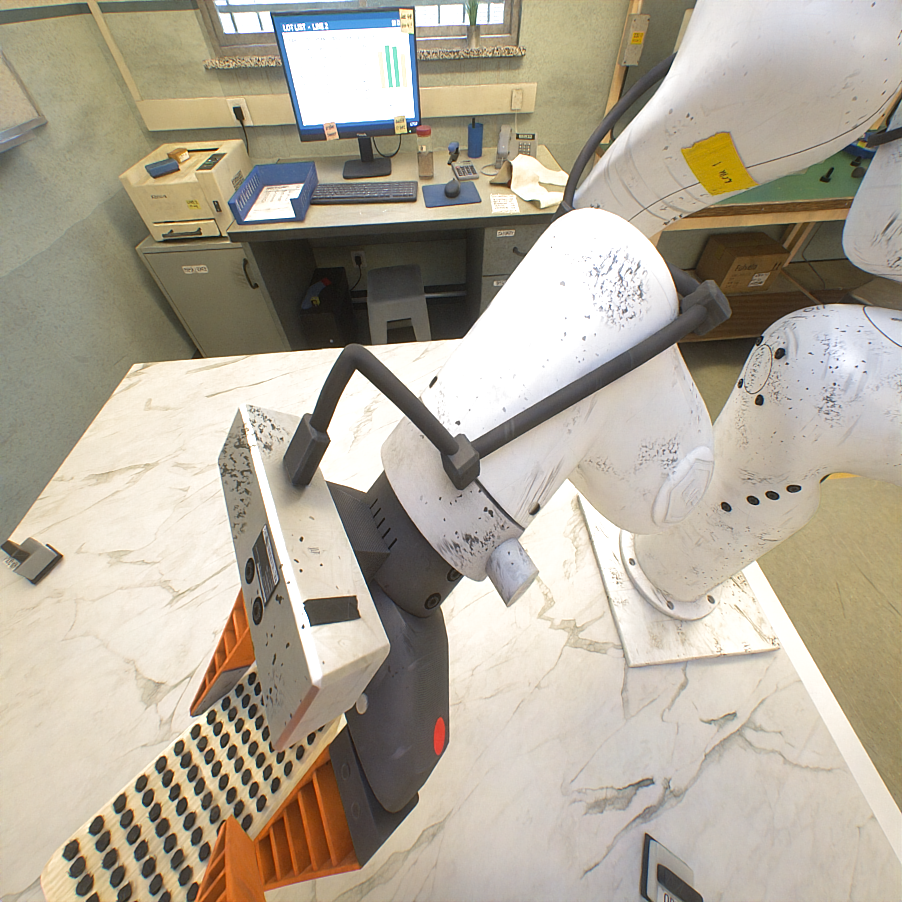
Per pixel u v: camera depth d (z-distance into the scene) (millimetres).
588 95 1576
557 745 346
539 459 126
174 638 408
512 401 122
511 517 142
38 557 441
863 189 207
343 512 123
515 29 1450
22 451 1041
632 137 159
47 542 482
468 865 301
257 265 1281
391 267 1590
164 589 441
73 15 1260
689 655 379
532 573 130
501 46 1460
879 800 321
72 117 1238
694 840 307
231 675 194
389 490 143
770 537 288
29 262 1084
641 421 138
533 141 1497
